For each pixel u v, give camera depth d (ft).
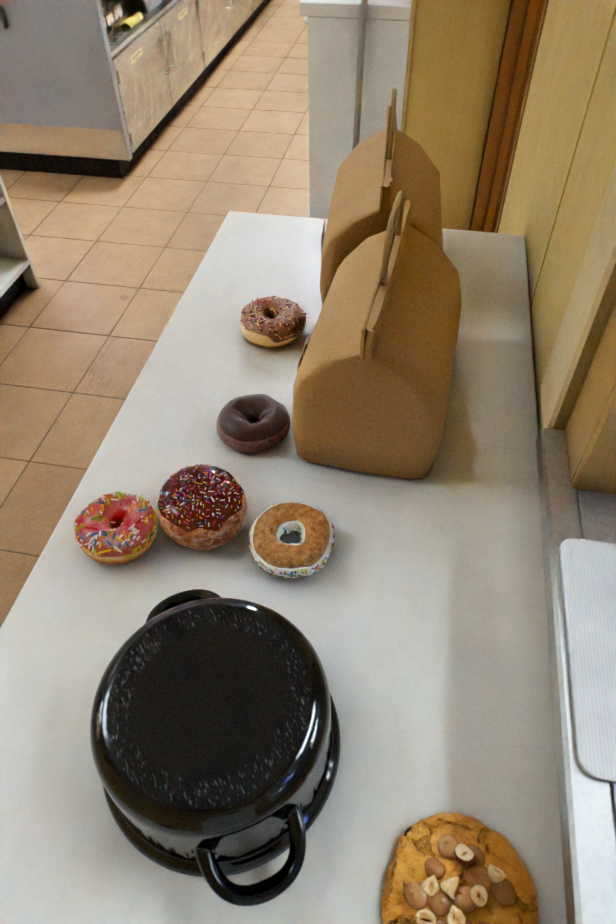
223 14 13.810
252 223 3.735
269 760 1.490
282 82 13.609
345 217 2.789
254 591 2.123
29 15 9.085
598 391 1.812
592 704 1.510
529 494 2.382
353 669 1.942
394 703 1.872
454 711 1.855
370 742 1.801
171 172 10.833
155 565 2.194
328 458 2.435
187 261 8.980
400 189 2.830
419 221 2.734
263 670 1.635
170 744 1.517
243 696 1.592
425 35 6.903
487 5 6.614
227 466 2.489
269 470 2.473
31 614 2.076
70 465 6.475
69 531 2.292
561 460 2.035
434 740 1.802
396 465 2.372
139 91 10.455
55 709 1.871
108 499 2.220
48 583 2.152
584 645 1.608
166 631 1.708
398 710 1.859
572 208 2.558
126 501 2.215
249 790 1.448
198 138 11.747
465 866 1.554
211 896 1.565
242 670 1.636
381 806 1.693
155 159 11.176
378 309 2.046
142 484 2.434
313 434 2.358
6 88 9.895
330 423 2.302
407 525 2.294
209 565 2.192
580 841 1.335
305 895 1.564
